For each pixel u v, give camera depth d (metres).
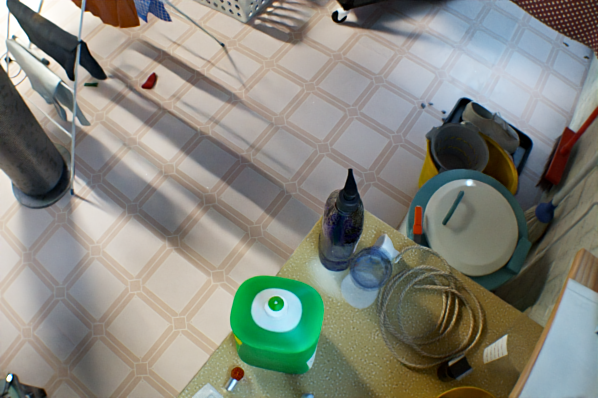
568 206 1.395
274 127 2.093
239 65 2.252
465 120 2.087
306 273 0.899
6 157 1.619
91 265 1.809
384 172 1.992
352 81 2.206
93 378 1.604
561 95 2.192
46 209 1.918
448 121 2.087
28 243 1.846
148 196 1.947
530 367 0.507
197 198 1.942
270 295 0.621
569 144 1.605
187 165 2.011
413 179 1.977
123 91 2.193
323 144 2.053
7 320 1.690
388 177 1.981
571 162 1.686
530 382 0.496
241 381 0.807
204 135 2.077
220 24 2.379
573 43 2.370
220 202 1.934
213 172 1.995
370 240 0.927
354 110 2.132
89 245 1.847
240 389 0.800
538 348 0.520
